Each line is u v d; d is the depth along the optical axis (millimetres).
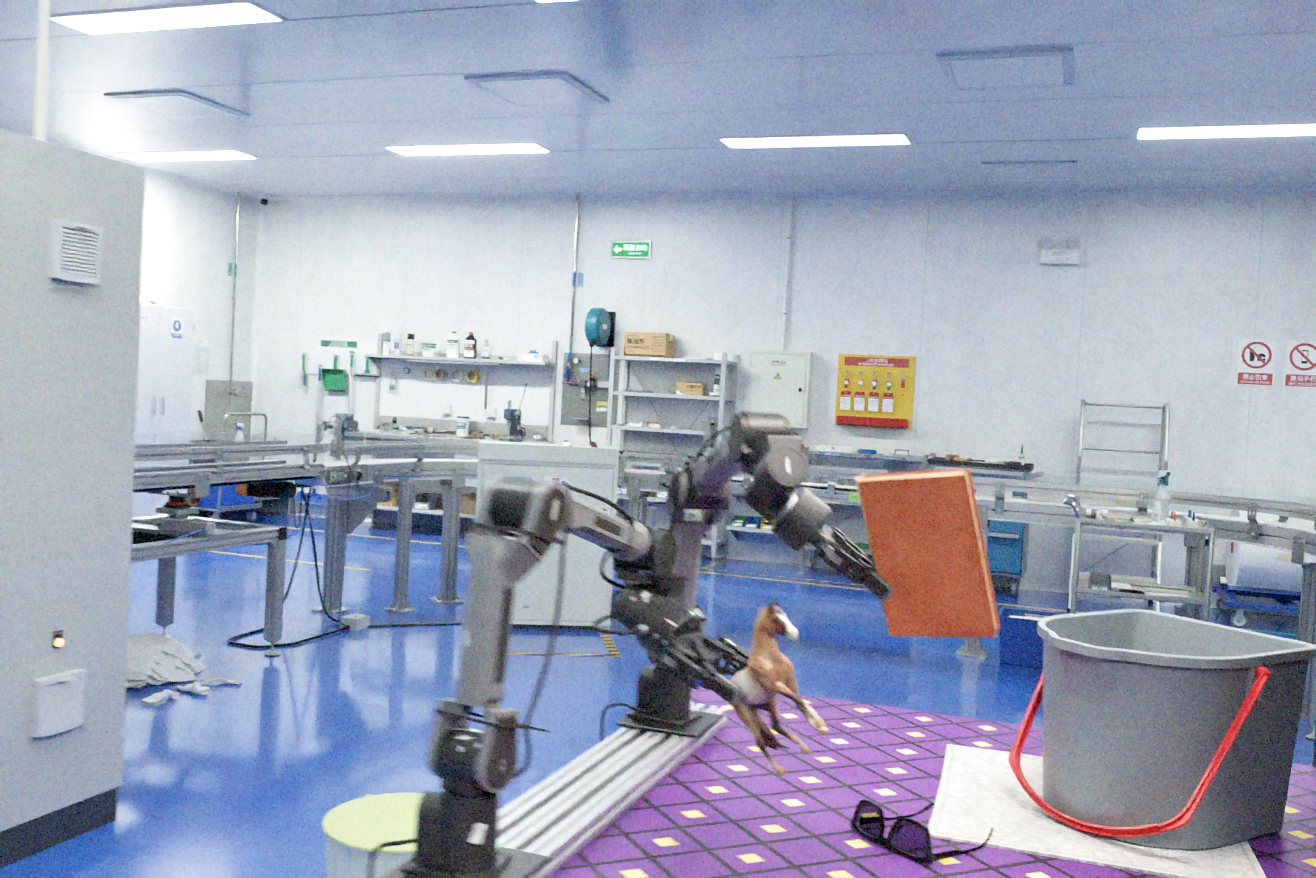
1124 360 8600
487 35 5605
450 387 10498
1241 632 1764
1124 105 6250
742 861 1466
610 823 1571
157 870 3082
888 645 6479
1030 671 6016
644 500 6980
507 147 8169
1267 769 1630
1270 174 7769
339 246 10907
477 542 1319
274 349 11170
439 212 10541
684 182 9204
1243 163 7485
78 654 3233
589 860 1444
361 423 10848
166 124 8054
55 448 3119
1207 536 5811
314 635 5965
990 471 8363
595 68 6080
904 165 8108
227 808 3545
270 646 5646
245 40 5909
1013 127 6862
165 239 10097
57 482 3132
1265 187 8201
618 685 5280
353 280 10859
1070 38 5188
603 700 5010
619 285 9955
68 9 5548
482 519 1350
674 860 1458
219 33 5810
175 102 7292
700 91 6427
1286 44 5113
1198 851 1572
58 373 3113
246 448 5419
